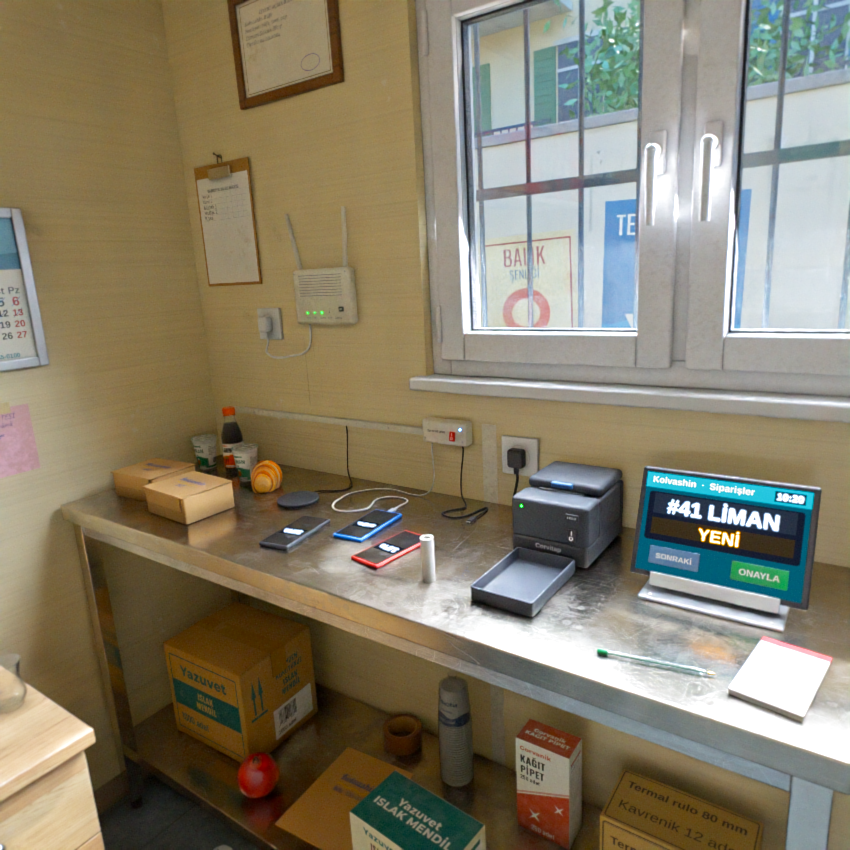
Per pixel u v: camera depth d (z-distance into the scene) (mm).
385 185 1426
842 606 945
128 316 1710
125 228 1682
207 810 1524
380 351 1538
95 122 1595
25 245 1473
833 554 1073
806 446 1061
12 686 1132
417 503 1461
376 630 1056
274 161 1600
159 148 1740
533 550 1130
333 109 1462
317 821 1439
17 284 1474
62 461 1602
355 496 1530
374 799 1333
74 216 1574
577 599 1006
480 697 1596
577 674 824
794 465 1078
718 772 1276
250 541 1300
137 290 1724
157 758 1664
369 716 1778
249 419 1877
